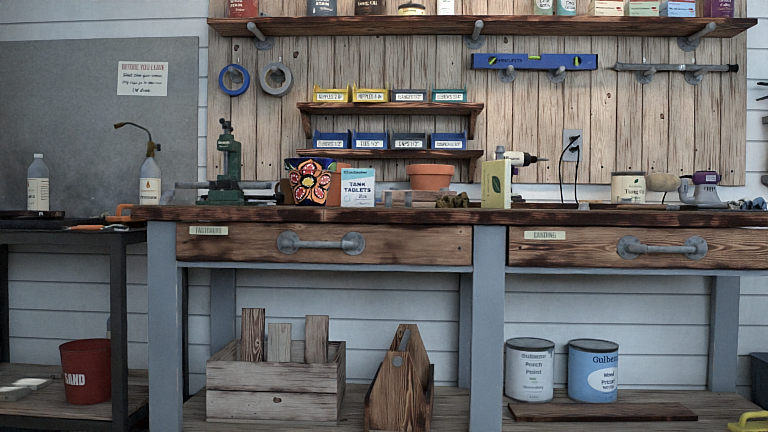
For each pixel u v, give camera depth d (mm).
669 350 2186
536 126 2175
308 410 1797
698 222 1566
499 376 1646
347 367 2257
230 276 2214
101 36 2282
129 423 1803
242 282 2273
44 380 2030
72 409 1807
